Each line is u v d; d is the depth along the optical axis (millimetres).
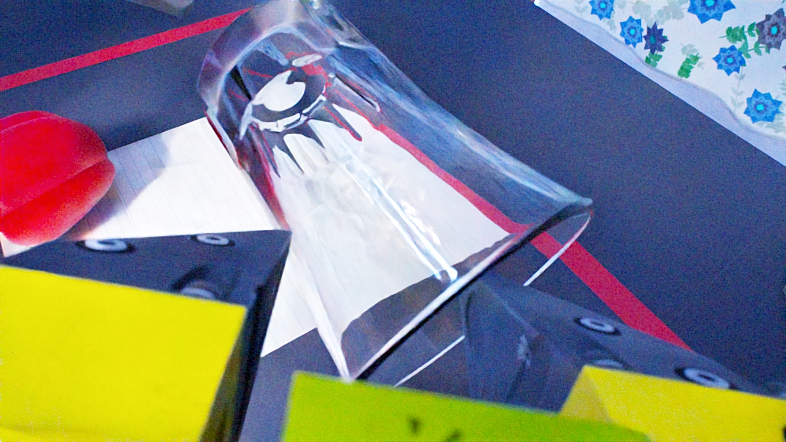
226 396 60
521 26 520
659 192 386
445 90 456
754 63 413
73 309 56
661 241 358
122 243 83
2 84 449
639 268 344
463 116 435
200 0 539
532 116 436
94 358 51
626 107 445
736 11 410
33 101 436
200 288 70
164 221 361
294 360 300
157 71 465
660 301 329
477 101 447
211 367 54
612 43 708
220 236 106
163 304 60
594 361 75
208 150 404
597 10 510
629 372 73
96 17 516
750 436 62
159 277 72
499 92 455
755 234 363
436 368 299
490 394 99
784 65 387
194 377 52
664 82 667
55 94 442
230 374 60
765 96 406
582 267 343
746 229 366
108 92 445
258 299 80
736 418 65
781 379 299
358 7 537
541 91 457
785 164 585
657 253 351
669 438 59
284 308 320
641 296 331
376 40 501
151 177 386
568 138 420
